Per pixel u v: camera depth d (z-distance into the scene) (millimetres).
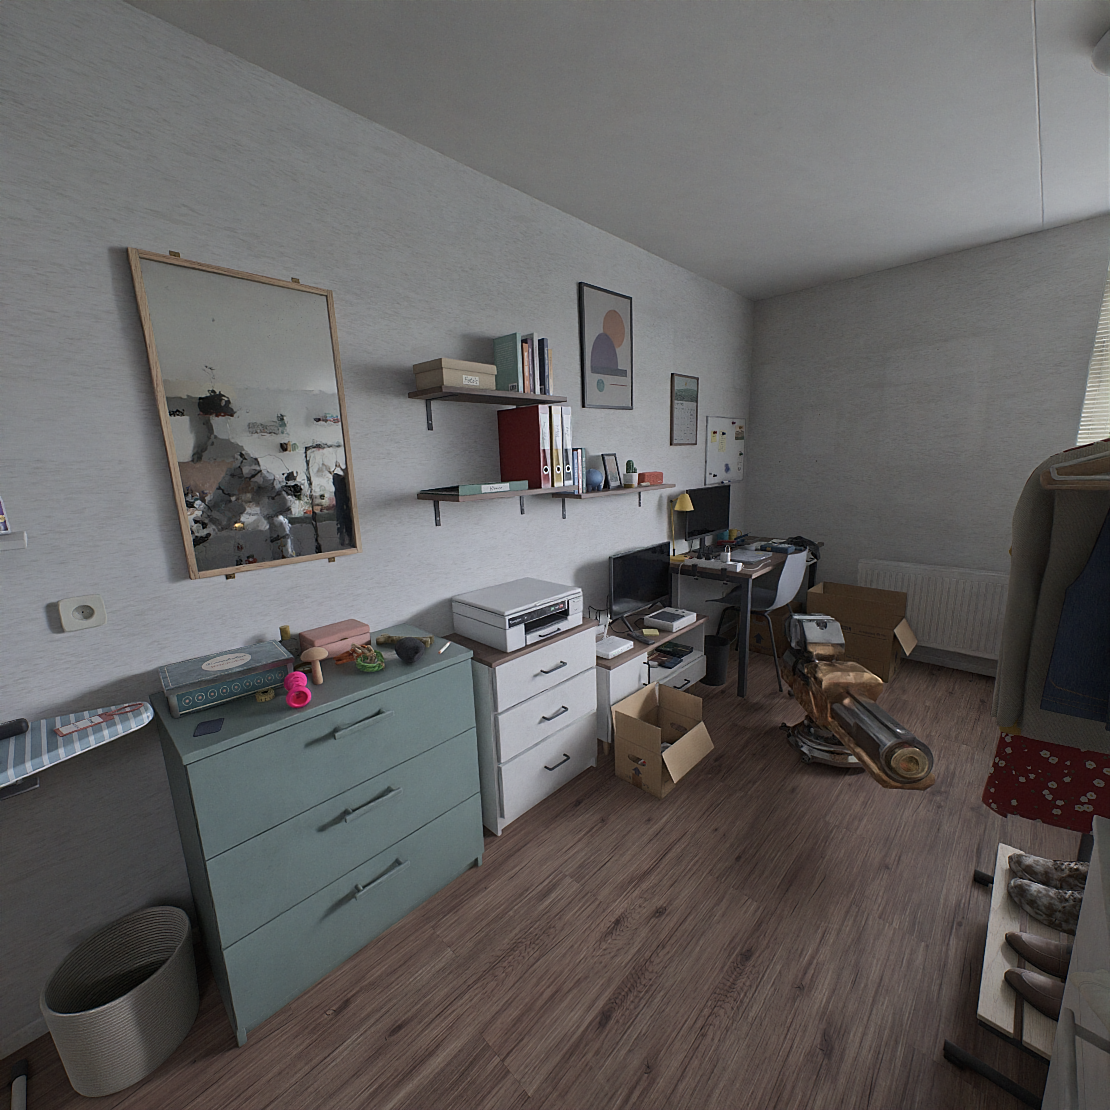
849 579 3483
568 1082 1134
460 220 1846
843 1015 1251
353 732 1275
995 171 2009
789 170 1941
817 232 2504
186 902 1469
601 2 1200
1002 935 1276
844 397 3321
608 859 1747
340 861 1335
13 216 1083
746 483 3873
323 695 1294
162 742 1325
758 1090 1111
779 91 1515
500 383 1996
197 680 1223
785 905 1552
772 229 2451
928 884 1613
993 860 1699
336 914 1345
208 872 1111
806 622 2439
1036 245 2613
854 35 1323
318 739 1252
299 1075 1166
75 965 1226
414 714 1446
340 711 1285
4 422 1107
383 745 1386
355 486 1680
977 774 2138
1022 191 2179
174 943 1348
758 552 3124
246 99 1349
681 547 3286
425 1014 1281
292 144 1436
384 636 1645
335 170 1524
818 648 2385
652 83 1463
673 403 2979
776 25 1282
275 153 1409
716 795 2053
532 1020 1259
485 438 2042
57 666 1213
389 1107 1103
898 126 1702
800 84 1490
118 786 1324
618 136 1698
